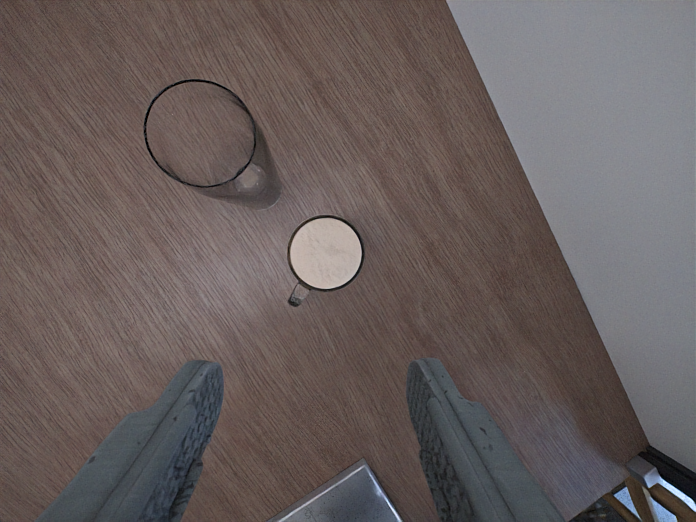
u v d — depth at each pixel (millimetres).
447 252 390
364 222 371
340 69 355
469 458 65
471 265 396
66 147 319
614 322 394
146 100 327
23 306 323
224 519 370
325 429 382
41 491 337
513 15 301
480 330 405
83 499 52
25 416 330
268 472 374
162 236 338
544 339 420
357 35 355
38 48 309
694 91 212
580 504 448
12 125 310
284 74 346
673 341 331
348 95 358
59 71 313
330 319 373
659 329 339
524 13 291
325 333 373
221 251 349
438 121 377
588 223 350
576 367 431
